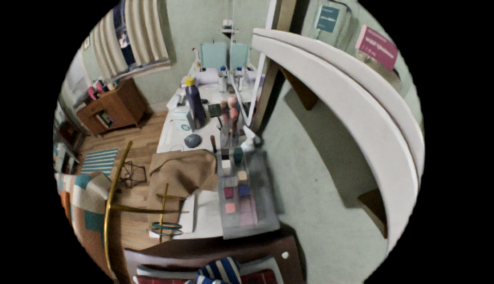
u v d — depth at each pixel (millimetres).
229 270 121
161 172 328
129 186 850
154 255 151
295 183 251
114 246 472
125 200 824
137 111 1232
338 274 73
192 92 383
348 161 116
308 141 199
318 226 165
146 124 1462
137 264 117
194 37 909
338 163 134
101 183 575
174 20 669
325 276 98
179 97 589
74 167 742
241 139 500
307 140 201
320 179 172
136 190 917
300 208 229
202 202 337
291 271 154
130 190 900
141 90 1238
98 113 896
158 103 1517
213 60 855
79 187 321
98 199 503
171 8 534
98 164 952
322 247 141
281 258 177
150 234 245
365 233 67
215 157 400
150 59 868
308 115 189
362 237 69
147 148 1229
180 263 153
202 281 89
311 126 186
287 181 288
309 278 140
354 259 62
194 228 286
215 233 285
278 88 274
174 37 838
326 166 158
